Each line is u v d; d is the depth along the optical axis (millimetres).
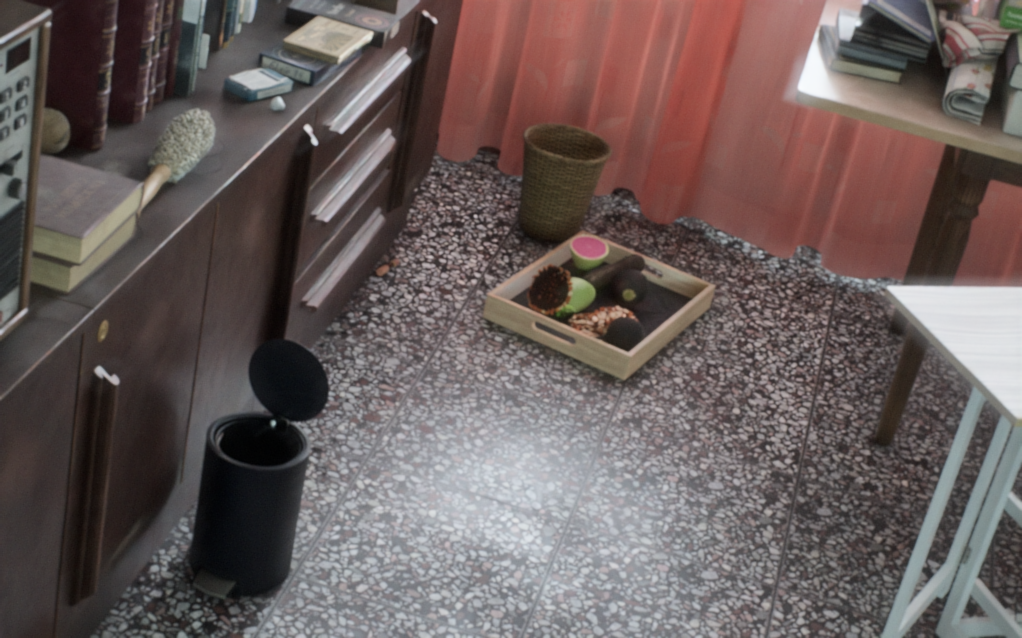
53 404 2307
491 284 4174
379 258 4164
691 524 3465
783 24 4348
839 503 3635
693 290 4276
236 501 2927
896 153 4369
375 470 3417
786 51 4372
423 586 3135
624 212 4669
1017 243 4448
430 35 3742
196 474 3183
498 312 3998
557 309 4038
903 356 3772
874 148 4369
